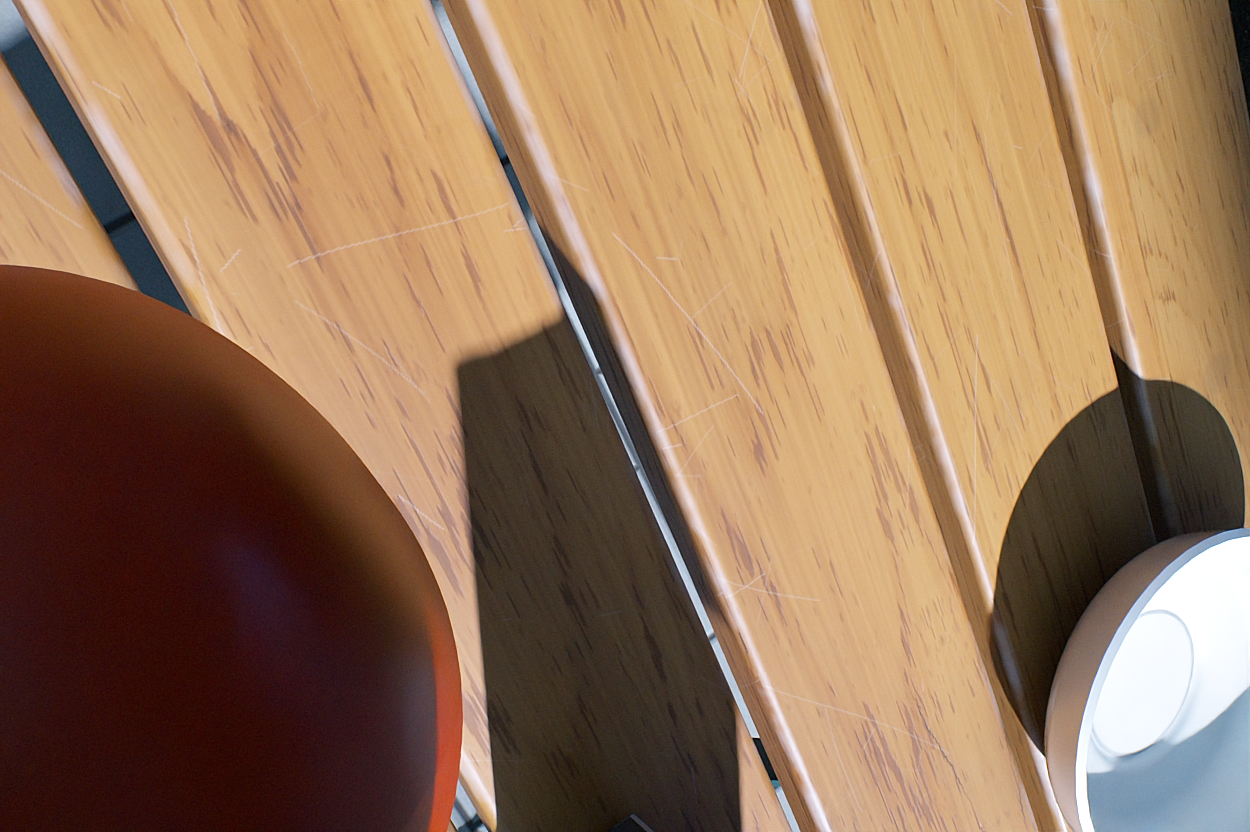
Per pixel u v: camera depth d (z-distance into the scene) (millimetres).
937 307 279
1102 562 324
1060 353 302
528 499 237
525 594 240
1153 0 295
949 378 285
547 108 224
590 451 242
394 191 213
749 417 259
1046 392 302
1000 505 301
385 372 218
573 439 239
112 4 186
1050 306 297
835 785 292
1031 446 303
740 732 274
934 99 267
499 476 233
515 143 229
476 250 222
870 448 277
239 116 198
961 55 269
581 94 226
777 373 260
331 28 202
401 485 223
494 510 234
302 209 206
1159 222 311
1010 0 273
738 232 249
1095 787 323
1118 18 290
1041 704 323
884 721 296
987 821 321
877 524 283
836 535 277
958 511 297
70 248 189
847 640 285
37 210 186
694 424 252
